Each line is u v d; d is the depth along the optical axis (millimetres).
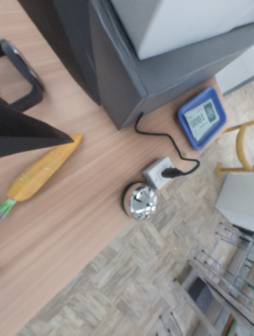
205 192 1684
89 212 191
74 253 180
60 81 179
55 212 171
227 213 1690
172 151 269
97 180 198
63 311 926
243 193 1575
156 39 103
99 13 101
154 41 104
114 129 213
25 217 157
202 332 1476
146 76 120
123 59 110
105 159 204
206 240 1661
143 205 177
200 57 157
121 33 109
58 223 173
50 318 890
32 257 159
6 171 151
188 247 1511
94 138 198
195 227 1576
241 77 844
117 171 213
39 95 150
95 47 129
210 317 1540
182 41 132
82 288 987
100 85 169
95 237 193
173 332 1369
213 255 1715
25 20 164
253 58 756
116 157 213
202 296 1230
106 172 204
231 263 1875
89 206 191
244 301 1694
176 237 1433
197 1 92
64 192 177
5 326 146
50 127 68
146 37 97
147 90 120
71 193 181
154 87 123
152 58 123
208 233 1683
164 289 1335
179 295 1424
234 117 2072
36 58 168
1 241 147
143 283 1226
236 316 1143
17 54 121
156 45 111
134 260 1192
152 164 236
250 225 1562
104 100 186
